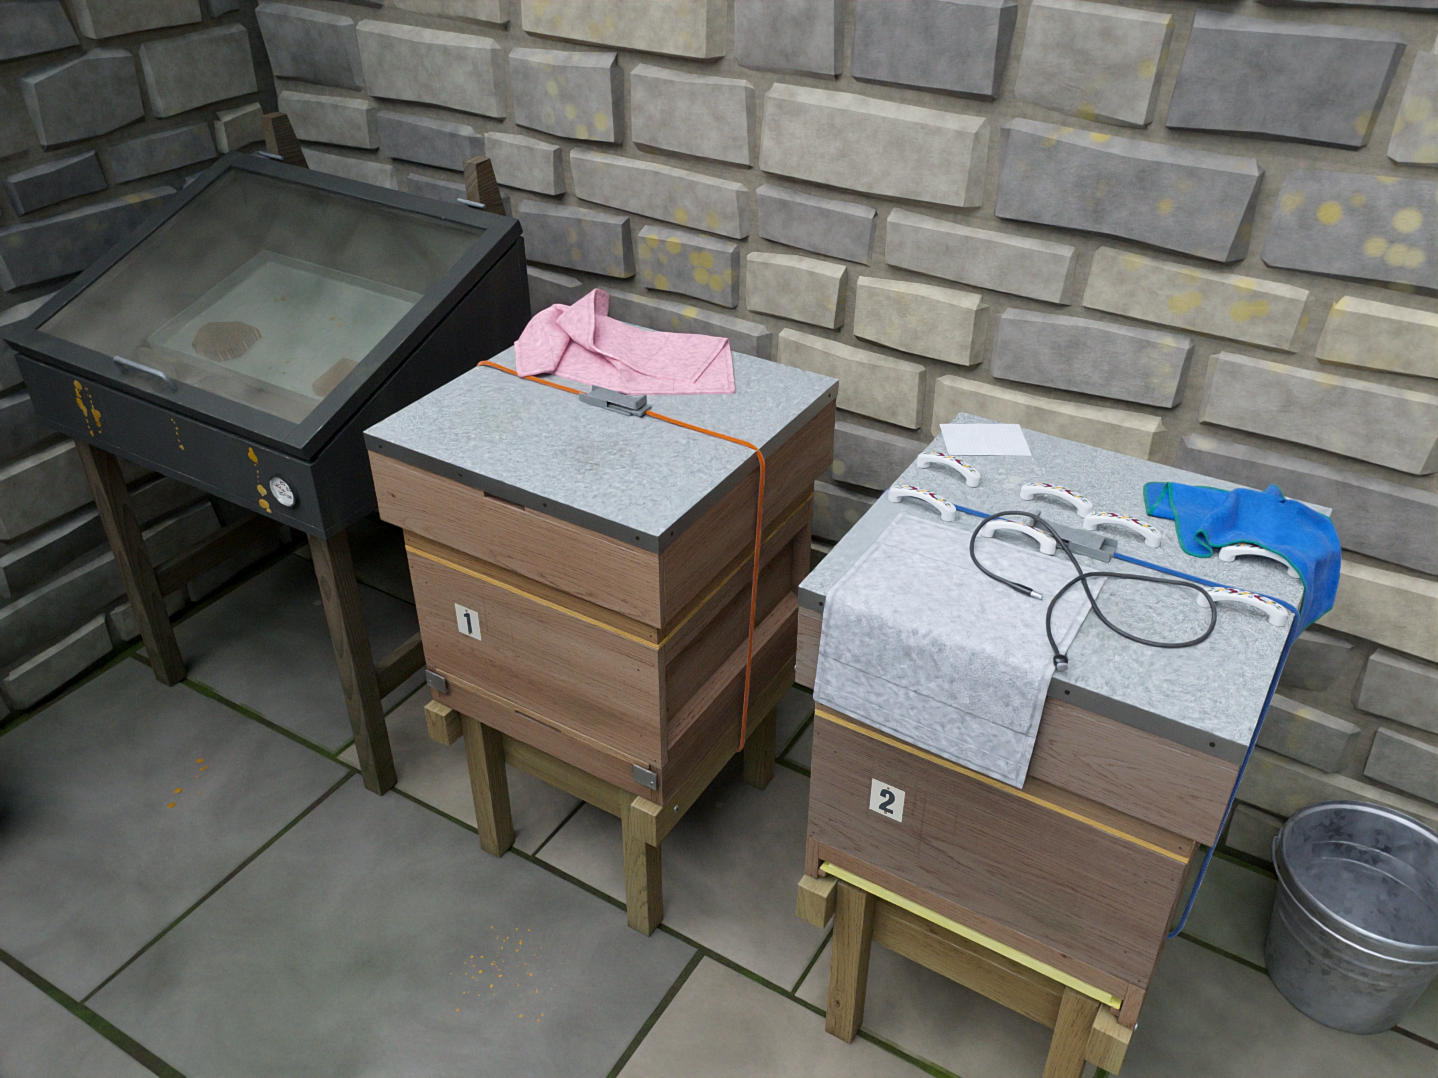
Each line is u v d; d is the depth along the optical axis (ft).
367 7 7.575
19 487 7.629
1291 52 5.018
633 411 5.725
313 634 8.863
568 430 5.634
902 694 4.584
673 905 6.861
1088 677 4.200
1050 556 4.776
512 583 5.697
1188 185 5.462
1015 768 4.464
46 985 6.475
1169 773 4.151
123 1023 6.267
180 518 8.763
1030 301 6.206
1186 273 5.678
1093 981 4.936
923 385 6.765
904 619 4.438
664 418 5.691
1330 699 6.417
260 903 6.879
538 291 7.899
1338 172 5.207
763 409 5.810
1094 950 4.848
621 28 6.623
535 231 7.666
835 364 6.967
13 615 7.884
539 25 6.919
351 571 6.688
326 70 7.948
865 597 4.533
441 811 7.465
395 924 6.758
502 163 7.540
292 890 6.953
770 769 7.581
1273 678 4.683
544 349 6.232
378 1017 6.284
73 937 6.701
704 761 6.226
